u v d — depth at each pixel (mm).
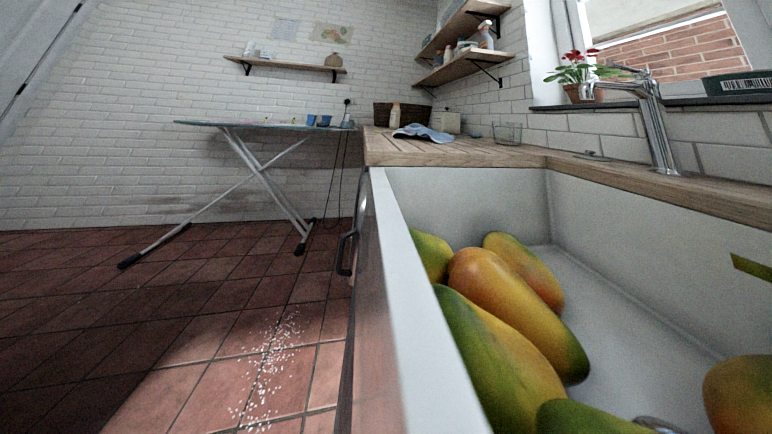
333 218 1397
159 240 1027
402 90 1773
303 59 1659
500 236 342
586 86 345
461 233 388
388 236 165
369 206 280
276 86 1555
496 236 343
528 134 722
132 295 754
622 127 467
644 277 292
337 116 1596
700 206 258
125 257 936
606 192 352
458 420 66
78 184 1174
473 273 233
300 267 941
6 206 1091
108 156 1238
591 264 355
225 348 606
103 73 1341
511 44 900
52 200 1135
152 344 605
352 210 1441
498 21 1009
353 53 1766
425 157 416
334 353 610
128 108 1320
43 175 1156
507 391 140
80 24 1315
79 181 1179
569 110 593
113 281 808
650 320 266
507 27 942
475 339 157
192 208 1256
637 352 226
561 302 247
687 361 220
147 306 717
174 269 885
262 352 603
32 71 1167
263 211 1331
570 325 253
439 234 380
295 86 1588
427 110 1426
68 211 1136
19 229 1081
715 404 156
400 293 112
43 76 1199
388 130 1021
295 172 1428
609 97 638
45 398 484
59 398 485
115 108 1305
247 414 478
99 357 567
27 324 638
